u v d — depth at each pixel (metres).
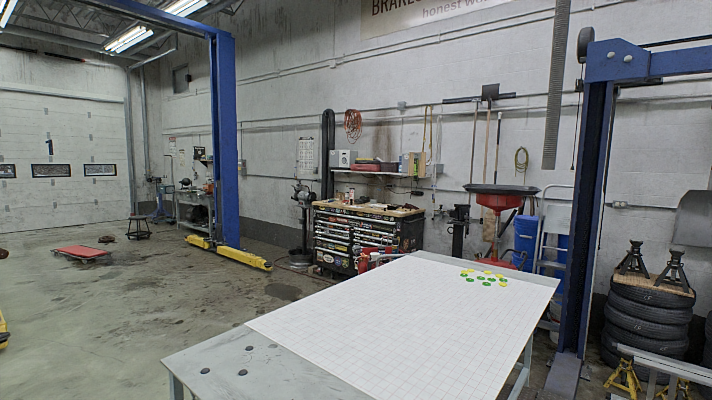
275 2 5.715
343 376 1.147
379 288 1.933
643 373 2.540
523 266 3.151
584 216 2.588
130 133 8.400
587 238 2.588
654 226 2.884
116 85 8.117
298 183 5.740
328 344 1.342
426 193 4.228
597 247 2.755
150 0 6.375
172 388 1.221
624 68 2.267
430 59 4.041
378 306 1.697
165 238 6.677
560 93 2.432
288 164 5.863
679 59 2.111
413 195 4.348
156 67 8.759
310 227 5.644
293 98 5.636
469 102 3.791
